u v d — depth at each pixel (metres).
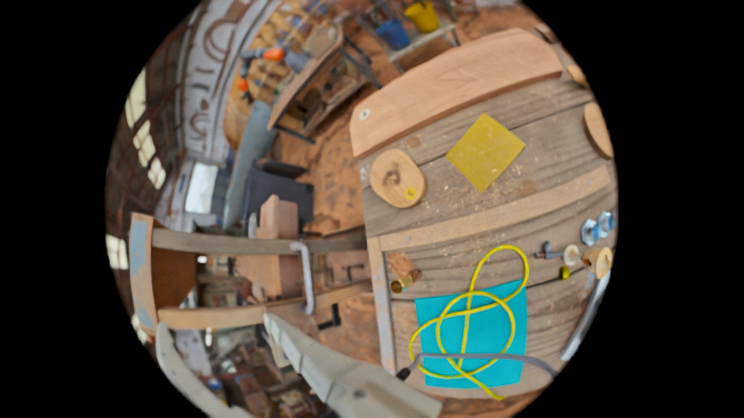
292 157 2.869
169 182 6.068
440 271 0.228
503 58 0.144
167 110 3.240
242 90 1.321
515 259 0.153
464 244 0.210
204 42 2.091
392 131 0.304
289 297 0.390
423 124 0.271
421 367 0.196
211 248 0.249
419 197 0.255
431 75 0.252
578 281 0.068
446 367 0.170
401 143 0.312
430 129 0.271
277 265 0.398
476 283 0.186
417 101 0.271
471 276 0.193
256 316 0.274
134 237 0.098
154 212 4.869
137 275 0.083
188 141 6.375
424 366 0.195
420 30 0.867
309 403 0.932
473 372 0.133
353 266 1.201
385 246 0.289
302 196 1.960
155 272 0.136
